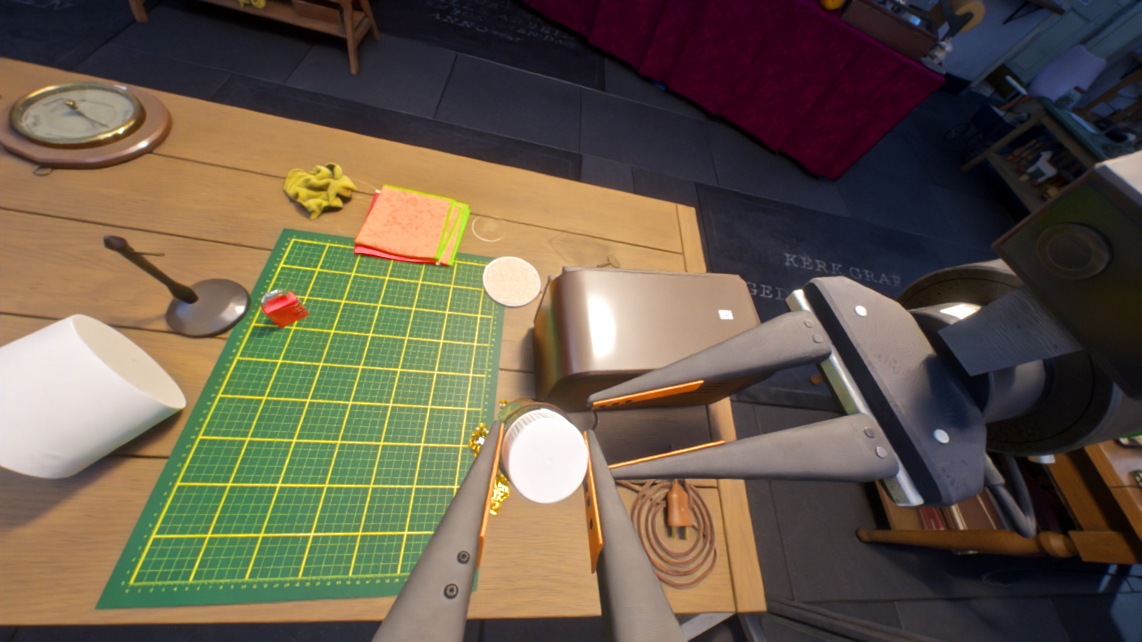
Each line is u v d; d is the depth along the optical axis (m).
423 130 1.835
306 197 0.605
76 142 0.540
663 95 2.585
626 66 2.655
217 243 0.550
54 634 0.801
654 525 0.504
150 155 0.592
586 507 0.136
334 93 1.808
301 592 0.390
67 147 0.541
